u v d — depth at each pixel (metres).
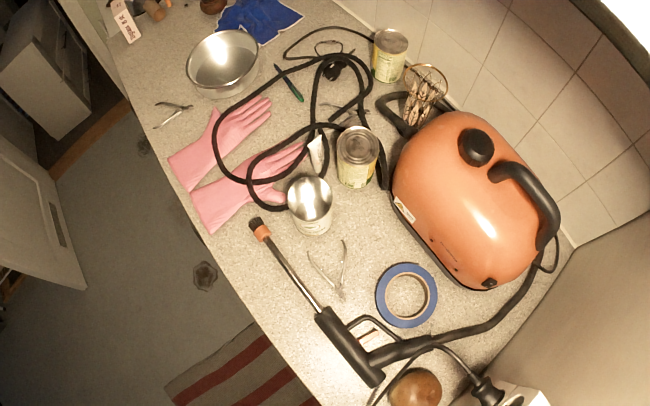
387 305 0.572
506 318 0.575
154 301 1.462
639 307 0.261
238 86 0.736
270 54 0.797
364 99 0.744
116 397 1.277
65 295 1.454
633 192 0.403
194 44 0.825
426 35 0.674
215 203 0.655
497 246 0.450
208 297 1.473
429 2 0.598
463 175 0.477
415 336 0.575
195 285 1.491
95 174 1.704
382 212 0.656
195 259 1.534
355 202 0.664
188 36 0.838
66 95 1.602
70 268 1.389
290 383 1.331
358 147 0.593
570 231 0.611
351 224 0.649
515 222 0.450
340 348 0.542
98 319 1.418
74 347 1.354
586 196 0.522
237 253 0.634
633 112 0.338
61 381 1.273
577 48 0.378
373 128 0.719
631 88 0.321
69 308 1.429
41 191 1.451
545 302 0.560
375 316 0.590
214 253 0.634
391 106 0.737
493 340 0.563
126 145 1.761
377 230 0.644
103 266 1.517
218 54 0.804
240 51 0.804
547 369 0.364
